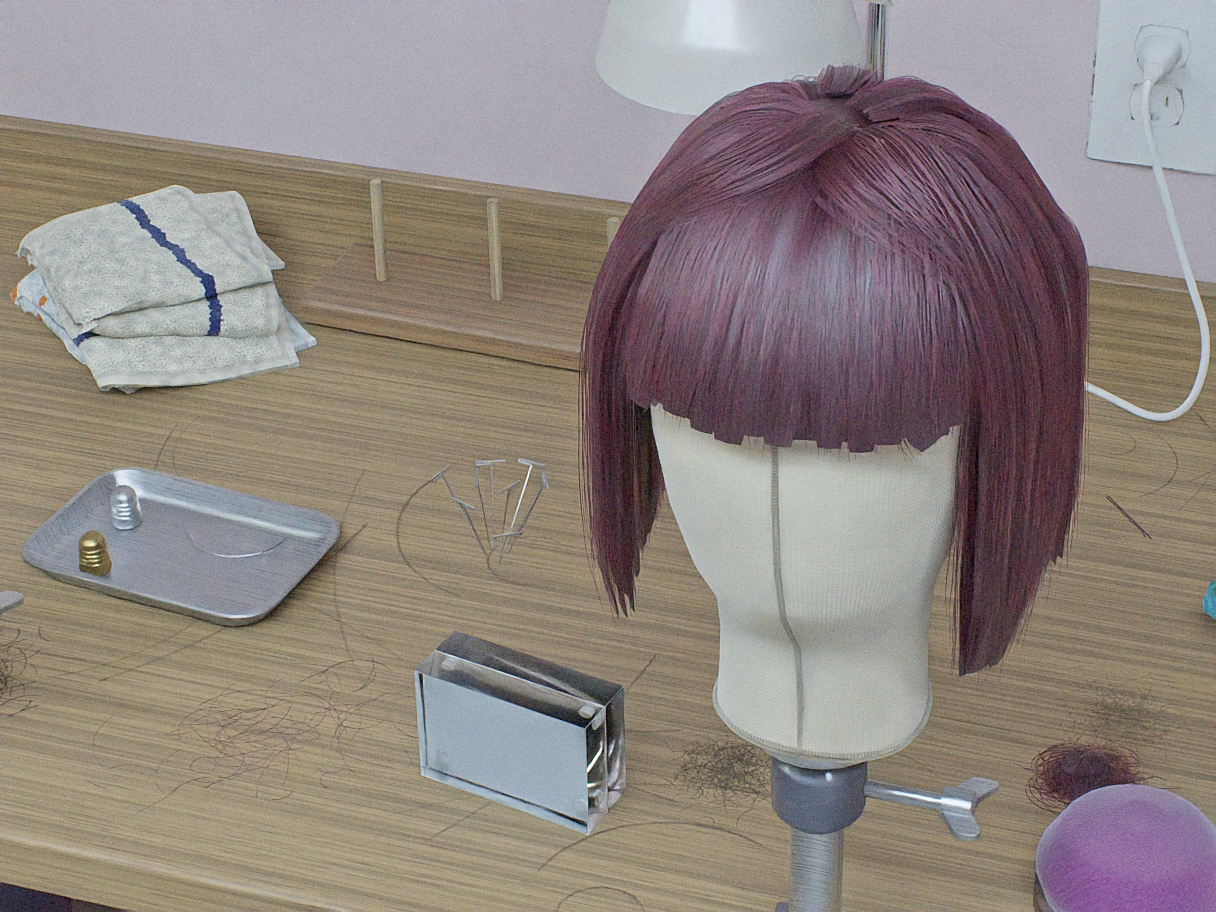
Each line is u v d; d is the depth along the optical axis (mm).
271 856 1407
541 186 1902
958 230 1047
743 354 1043
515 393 1787
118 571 1619
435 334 1829
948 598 1586
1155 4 1684
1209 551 1621
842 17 1375
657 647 1551
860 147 1059
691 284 1055
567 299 1850
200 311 1806
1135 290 1773
